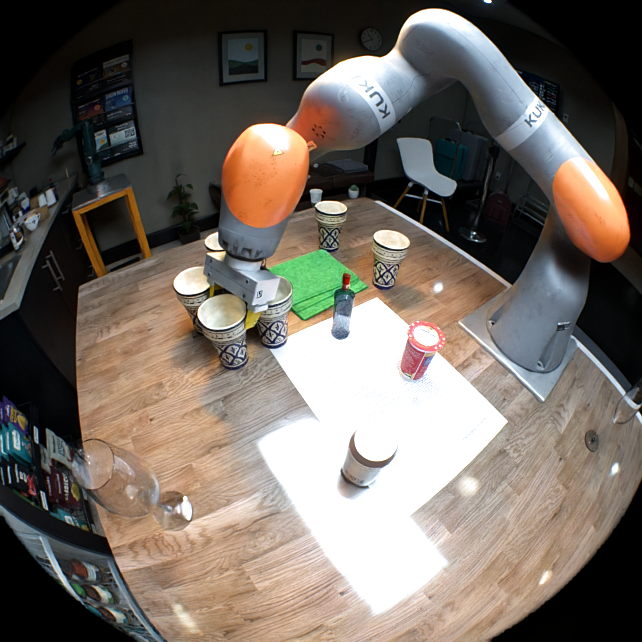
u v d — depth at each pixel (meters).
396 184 3.600
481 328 0.657
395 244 0.737
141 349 0.608
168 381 0.554
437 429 0.492
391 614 0.265
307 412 0.520
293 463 0.452
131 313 0.688
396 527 0.372
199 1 1.236
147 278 0.792
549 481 0.387
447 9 1.990
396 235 0.722
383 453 0.350
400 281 0.794
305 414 0.517
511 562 0.292
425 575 0.309
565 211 0.367
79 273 1.487
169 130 1.964
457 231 2.855
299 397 0.542
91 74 1.229
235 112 2.147
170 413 0.504
